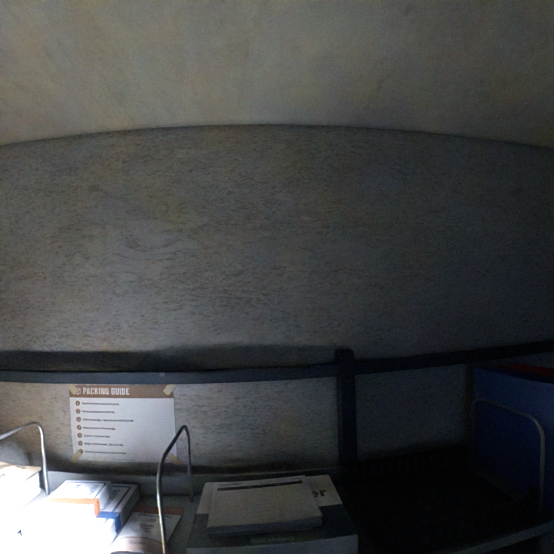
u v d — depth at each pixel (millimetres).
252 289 763
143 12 445
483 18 452
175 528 522
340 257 788
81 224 752
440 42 522
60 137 775
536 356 797
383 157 831
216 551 417
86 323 724
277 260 776
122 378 674
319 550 426
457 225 823
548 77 573
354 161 823
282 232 785
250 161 802
